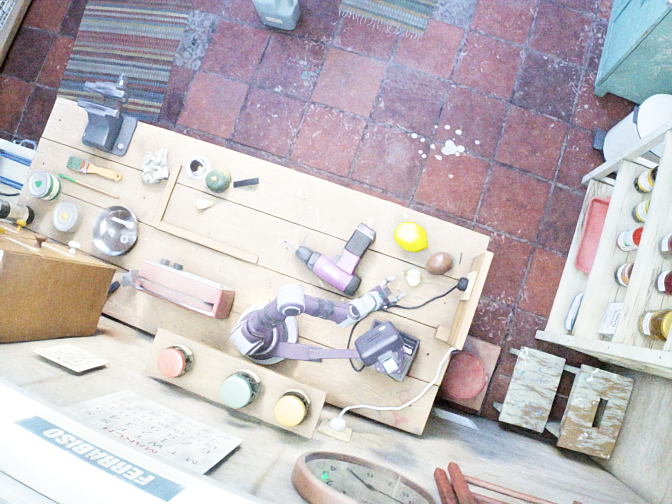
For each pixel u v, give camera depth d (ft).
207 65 8.465
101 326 4.816
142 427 2.707
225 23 8.509
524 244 7.839
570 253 7.357
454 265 5.037
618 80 7.167
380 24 8.297
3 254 2.913
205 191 5.284
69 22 8.766
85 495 2.251
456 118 8.074
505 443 6.124
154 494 2.040
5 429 2.307
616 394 6.142
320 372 5.049
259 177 5.252
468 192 7.967
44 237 3.728
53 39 8.772
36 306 3.429
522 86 8.038
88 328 4.233
